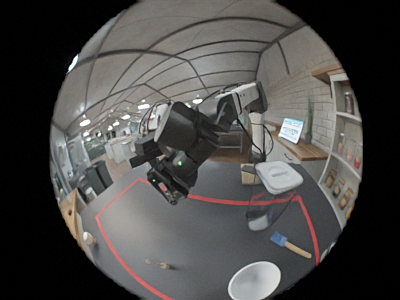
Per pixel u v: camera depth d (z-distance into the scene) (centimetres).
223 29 76.7
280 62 105.2
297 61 52.4
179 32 69.5
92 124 301.3
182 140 13.1
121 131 863.2
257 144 38.8
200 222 27.3
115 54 38.3
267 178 16.1
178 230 23.9
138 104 591.3
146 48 85.2
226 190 42.0
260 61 215.9
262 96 25.0
